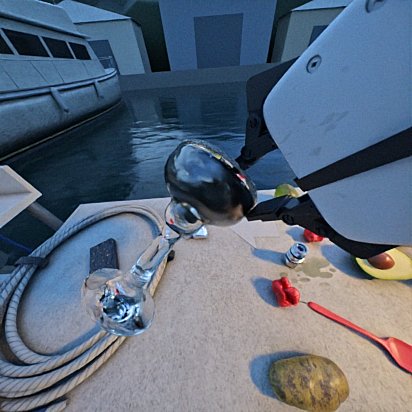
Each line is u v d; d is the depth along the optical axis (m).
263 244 0.347
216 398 0.190
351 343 0.219
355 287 0.271
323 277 0.286
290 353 0.215
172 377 0.205
